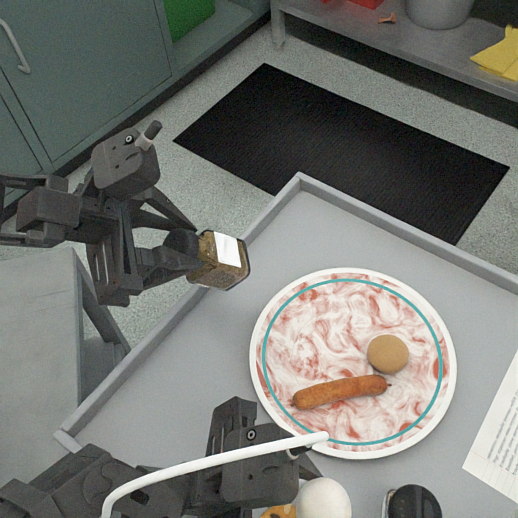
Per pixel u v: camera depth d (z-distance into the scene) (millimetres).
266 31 2222
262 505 386
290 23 2248
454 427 671
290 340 737
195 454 662
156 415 691
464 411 682
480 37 1813
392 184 1721
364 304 765
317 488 502
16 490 390
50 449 780
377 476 642
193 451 664
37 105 1530
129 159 457
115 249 502
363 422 671
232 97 1988
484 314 757
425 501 543
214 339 748
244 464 387
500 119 1880
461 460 650
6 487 401
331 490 500
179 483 431
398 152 1801
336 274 778
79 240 519
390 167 1764
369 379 677
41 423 802
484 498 626
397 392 693
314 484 506
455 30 1841
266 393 681
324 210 873
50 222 471
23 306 915
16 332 888
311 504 495
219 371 721
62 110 1601
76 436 681
